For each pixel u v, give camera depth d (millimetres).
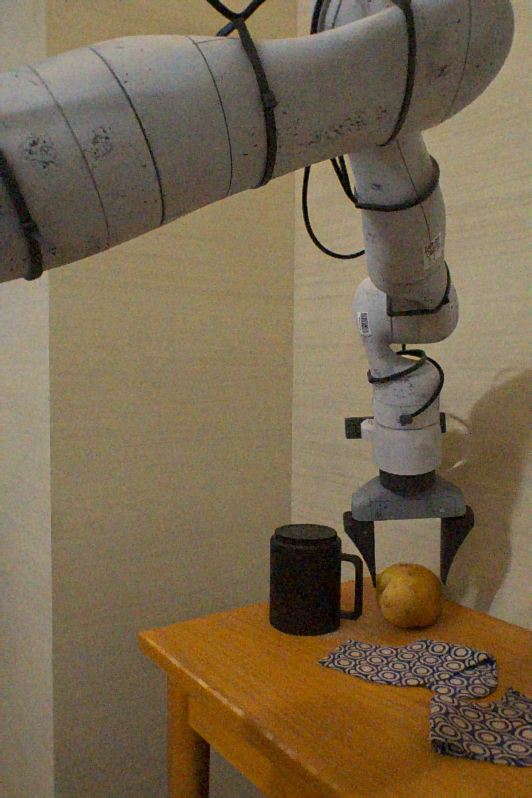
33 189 295
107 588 998
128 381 998
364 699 622
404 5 346
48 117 294
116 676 1014
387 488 748
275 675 667
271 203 1127
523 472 811
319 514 1126
